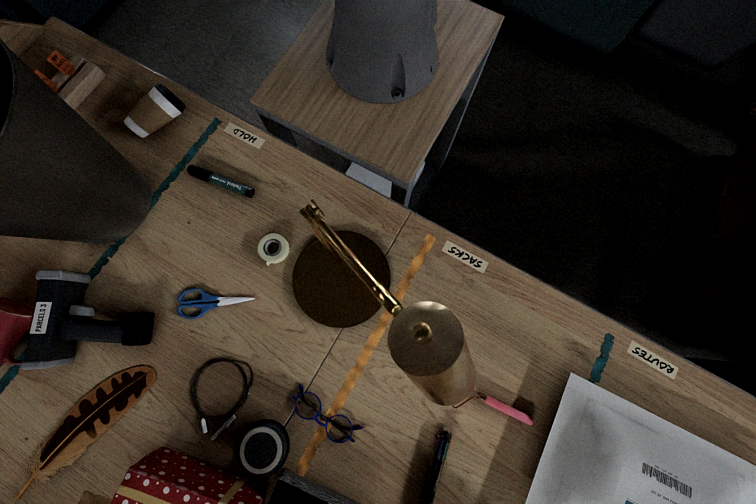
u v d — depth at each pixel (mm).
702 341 1247
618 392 617
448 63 755
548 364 627
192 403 605
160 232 681
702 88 1783
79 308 601
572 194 1631
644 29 1807
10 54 429
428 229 688
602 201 1624
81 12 1686
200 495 494
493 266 671
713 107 1756
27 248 670
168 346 628
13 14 1560
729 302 1180
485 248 1563
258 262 668
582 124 1724
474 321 645
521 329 642
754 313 1084
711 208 1621
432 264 670
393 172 690
